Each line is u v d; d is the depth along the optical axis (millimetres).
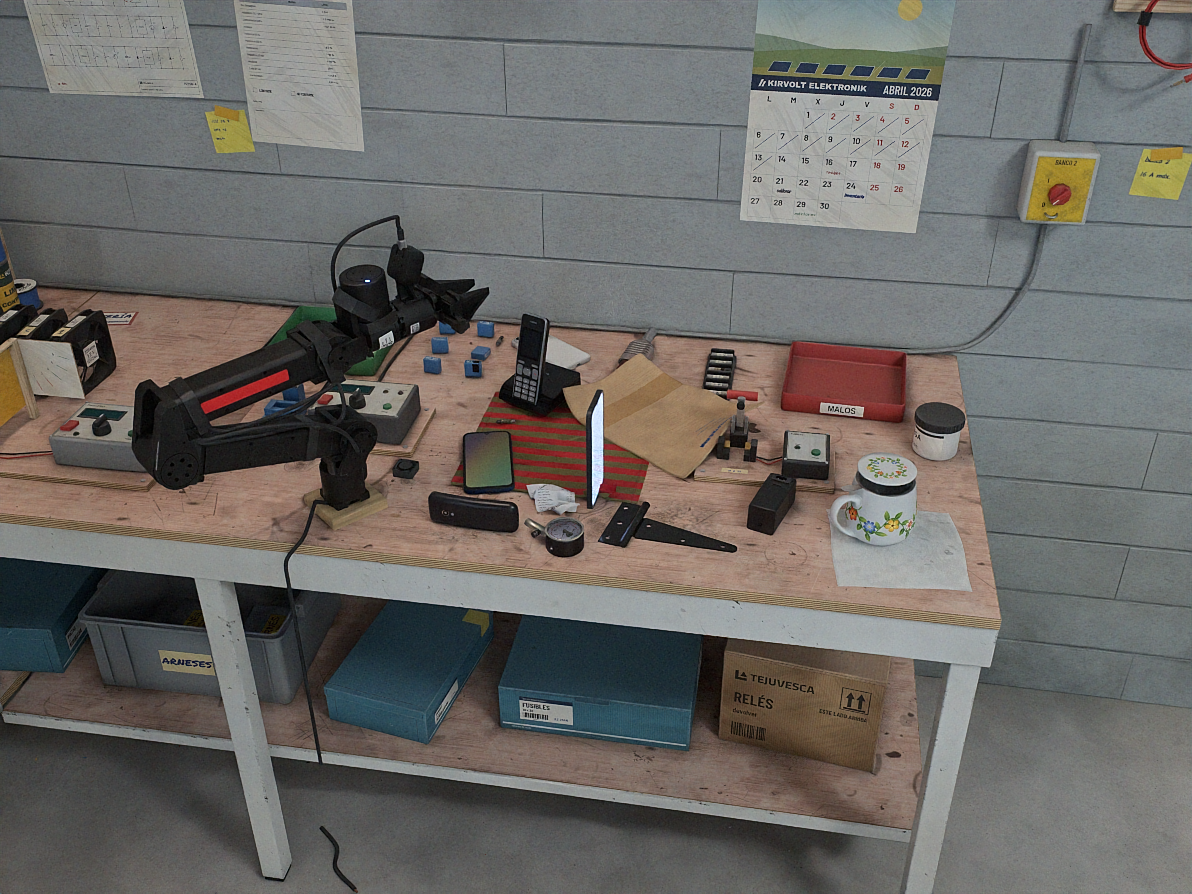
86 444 1806
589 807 2268
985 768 2348
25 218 2340
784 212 2064
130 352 2171
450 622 2265
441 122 2087
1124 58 1845
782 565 1640
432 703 2091
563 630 2214
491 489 1781
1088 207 1910
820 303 2145
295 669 2201
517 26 1977
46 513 1751
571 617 1675
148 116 2179
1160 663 2435
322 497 1751
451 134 2096
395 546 1680
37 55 2154
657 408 1988
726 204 2077
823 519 1730
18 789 2318
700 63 1957
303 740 2122
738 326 2197
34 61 2161
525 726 2132
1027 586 2392
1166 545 2287
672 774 2051
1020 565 2368
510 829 2226
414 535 1701
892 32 1879
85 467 1832
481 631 2266
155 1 2060
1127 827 2230
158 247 2323
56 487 1808
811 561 1647
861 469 1636
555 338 2193
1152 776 2333
